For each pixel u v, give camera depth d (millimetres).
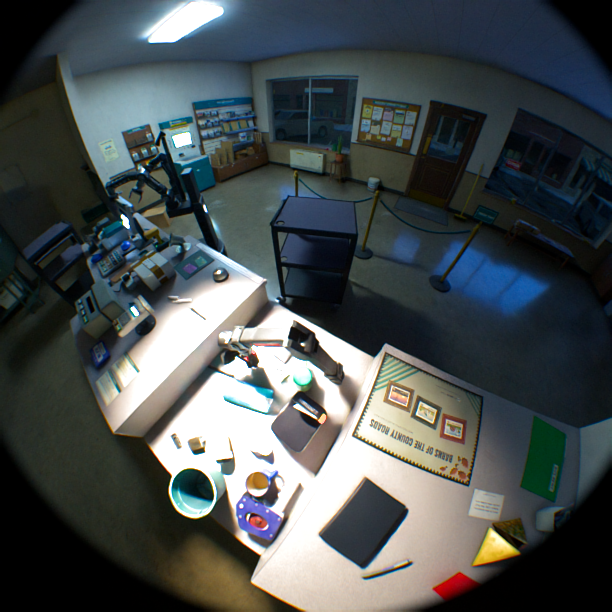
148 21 1043
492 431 475
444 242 3151
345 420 684
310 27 1978
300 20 1742
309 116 4596
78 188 2396
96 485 704
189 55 2646
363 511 350
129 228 1282
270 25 1865
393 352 722
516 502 275
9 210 1380
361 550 269
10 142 1029
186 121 3506
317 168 5087
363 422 545
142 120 2878
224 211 3683
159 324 765
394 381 638
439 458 444
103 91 1992
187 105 3485
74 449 832
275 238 1490
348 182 4952
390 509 348
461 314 2088
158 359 654
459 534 261
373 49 2779
